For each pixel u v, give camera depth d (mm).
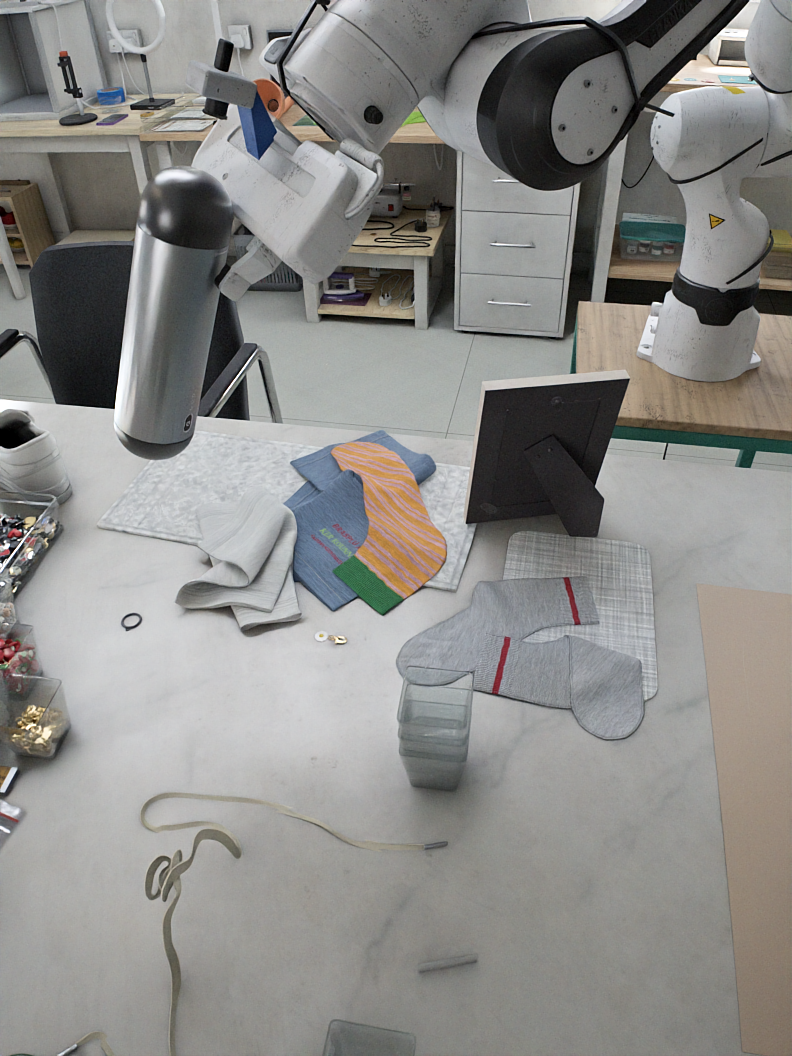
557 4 2731
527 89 468
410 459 1021
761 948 554
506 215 2620
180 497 993
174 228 500
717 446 1053
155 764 696
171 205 494
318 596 850
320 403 2603
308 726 724
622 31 472
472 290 2827
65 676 777
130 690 762
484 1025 525
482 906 590
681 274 1077
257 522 910
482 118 503
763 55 807
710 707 722
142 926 584
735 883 593
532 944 566
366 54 484
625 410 1063
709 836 625
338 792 670
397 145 3189
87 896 603
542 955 560
